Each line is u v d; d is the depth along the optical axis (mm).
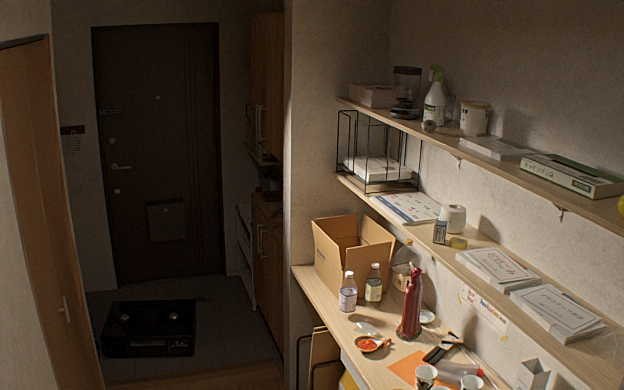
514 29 1504
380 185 2248
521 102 1519
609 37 1160
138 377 2905
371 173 2120
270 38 2526
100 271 3787
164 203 3794
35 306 1449
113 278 3842
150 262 3988
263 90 2754
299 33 2156
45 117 1953
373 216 2590
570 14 1275
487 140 1499
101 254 3747
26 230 1498
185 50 3548
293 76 2212
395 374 1749
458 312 1962
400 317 2103
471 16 1704
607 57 1177
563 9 1296
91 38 3227
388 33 2290
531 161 1241
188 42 3535
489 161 1343
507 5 1518
